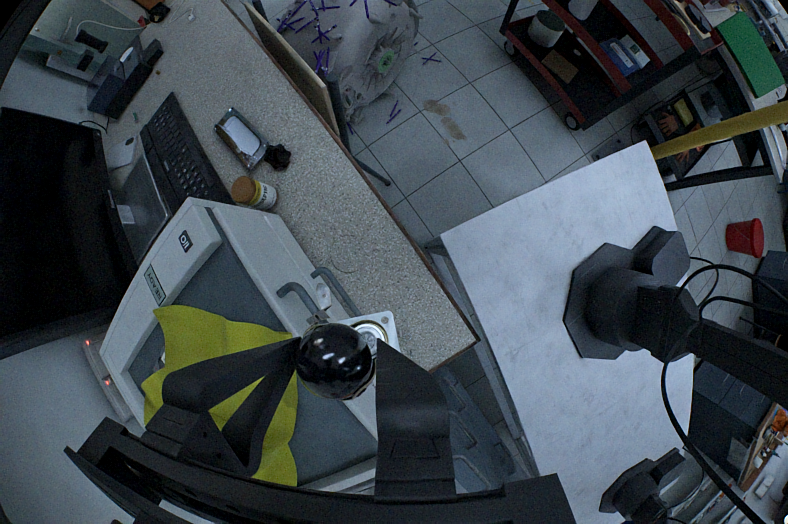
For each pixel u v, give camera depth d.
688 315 0.203
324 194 0.421
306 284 0.355
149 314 0.240
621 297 0.308
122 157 0.422
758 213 0.908
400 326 0.444
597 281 0.373
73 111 0.318
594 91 0.870
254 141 0.409
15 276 0.109
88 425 0.216
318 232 0.430
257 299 0.248
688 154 0.842
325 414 0.262
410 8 0.656
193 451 0.058
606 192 0.363
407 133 1.094
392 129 1.096
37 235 0.158
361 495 0.052
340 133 0.547
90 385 0.258
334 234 0.429
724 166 0.919
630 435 0.425
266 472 0.270
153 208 0.429
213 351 0.256
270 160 0.391
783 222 0.830
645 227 0.365
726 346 0.139
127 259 0.349
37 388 0.144
